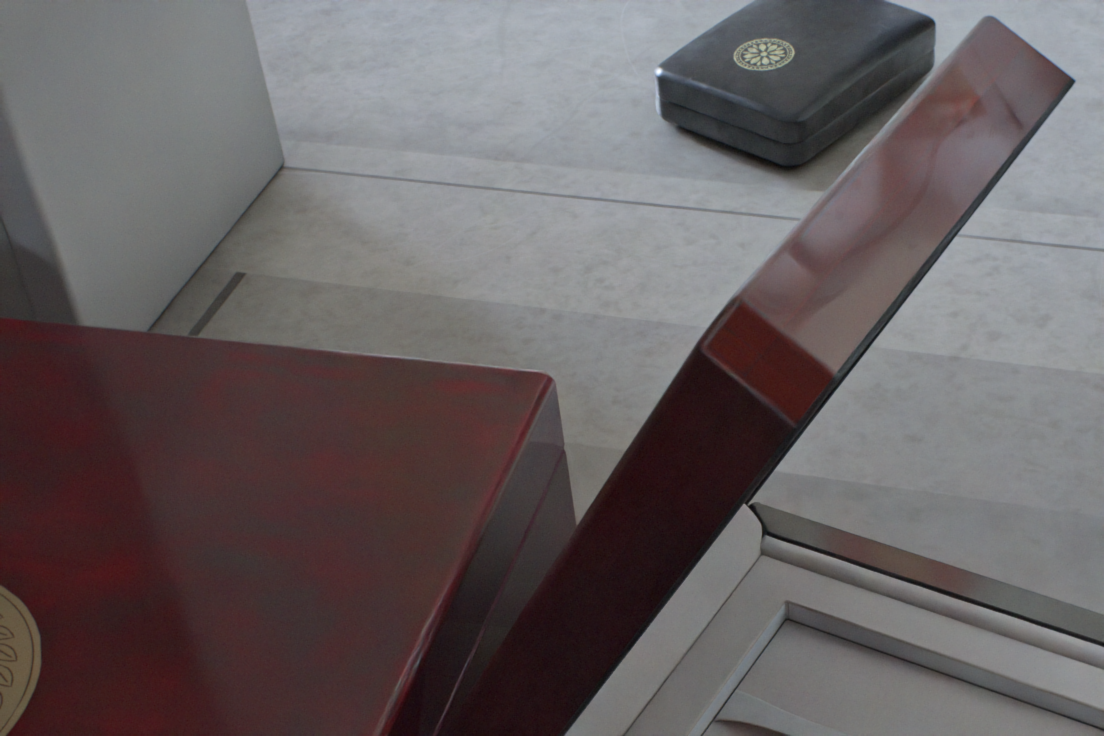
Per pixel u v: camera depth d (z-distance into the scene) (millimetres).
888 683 418
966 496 492
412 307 575
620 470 303
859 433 514
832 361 276
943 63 321
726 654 420
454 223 608
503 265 588
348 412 441
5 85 493
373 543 407
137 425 444
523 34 699
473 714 373
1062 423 510
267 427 440
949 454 505
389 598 393
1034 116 322
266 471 428
